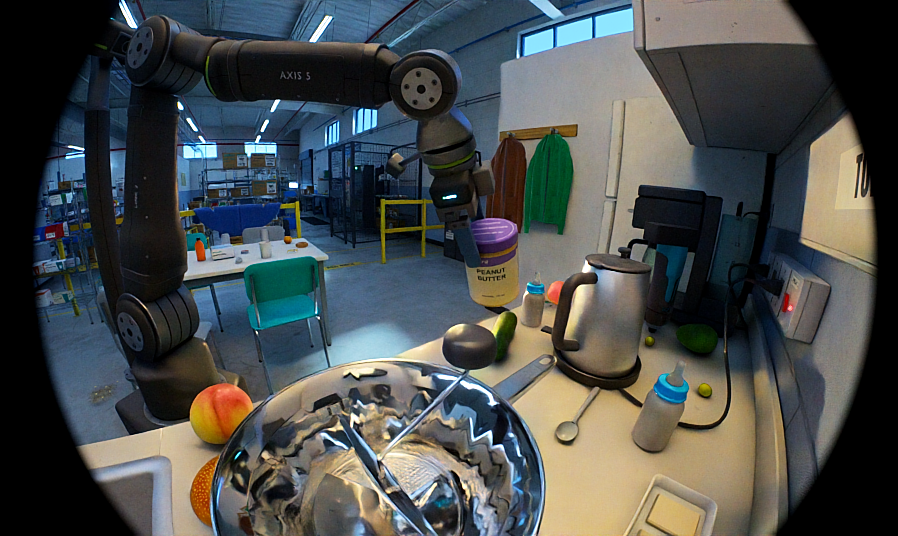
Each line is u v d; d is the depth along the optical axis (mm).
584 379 453
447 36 4811
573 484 274
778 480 166
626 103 1035
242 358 1784
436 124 286
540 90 2088
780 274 361
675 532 185
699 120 555
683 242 542
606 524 220
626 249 456
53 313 1653
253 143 12948
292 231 7031
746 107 404
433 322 2585
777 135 483
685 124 614
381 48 257
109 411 982
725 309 401
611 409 393
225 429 261
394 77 253
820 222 102
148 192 283
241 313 2447
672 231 541
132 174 268
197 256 1585
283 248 2051
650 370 486
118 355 1456
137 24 1939
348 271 3945
